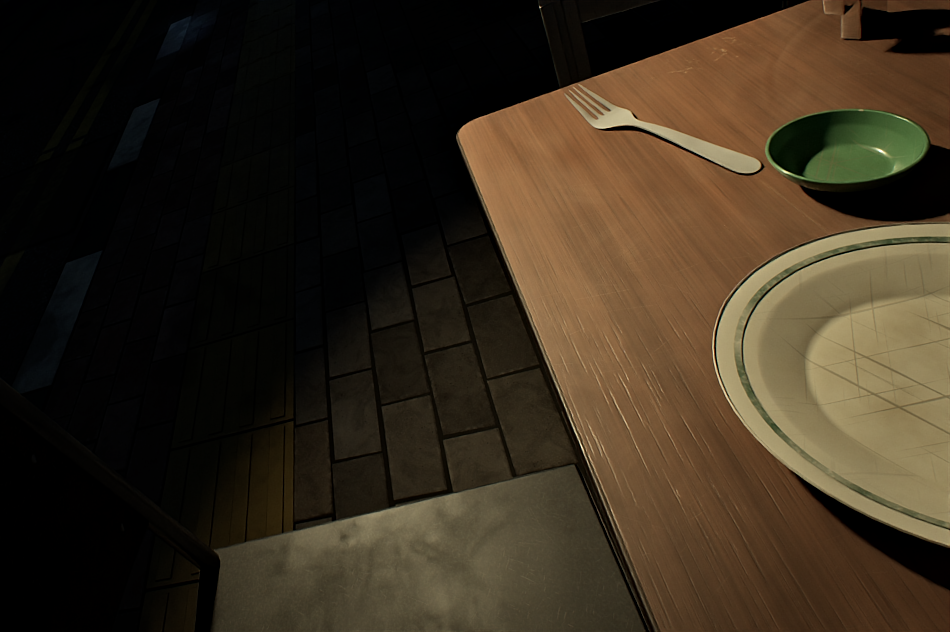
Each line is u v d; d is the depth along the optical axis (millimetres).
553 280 455
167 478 1456
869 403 314
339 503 1235
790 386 329
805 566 280
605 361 392
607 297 426
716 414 343
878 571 269
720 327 357
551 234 490
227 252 2053
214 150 2659
